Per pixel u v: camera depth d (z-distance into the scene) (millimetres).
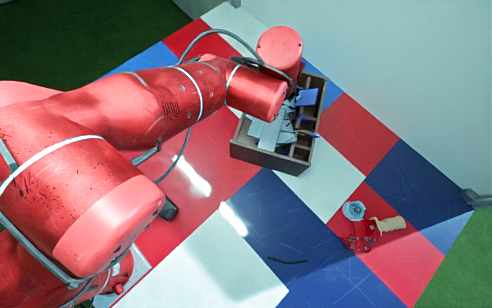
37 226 164
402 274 782
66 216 163
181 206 817
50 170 168
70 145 184
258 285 746
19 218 166
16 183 162
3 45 2100
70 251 165
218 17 1139
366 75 887
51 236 164
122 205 178
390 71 804
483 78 619
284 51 438
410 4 633
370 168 908
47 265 176
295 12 944
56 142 179
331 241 805
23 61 2053
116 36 2209
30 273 193
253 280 750
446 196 886
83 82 2014
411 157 935
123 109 244
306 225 819
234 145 746
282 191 857
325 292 750
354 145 939
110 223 169
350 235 814
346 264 782
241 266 762
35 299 200
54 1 2317
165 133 286
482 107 666
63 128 191
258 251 781
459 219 858
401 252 806
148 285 728
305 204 845
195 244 777
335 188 872
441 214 861
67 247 164
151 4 2378
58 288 207
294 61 438
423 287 771
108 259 185
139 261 735
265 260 772
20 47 2103
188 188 841
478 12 544
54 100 205
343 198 861
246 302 727
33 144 171
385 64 801
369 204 858
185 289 730
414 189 889
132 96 247
